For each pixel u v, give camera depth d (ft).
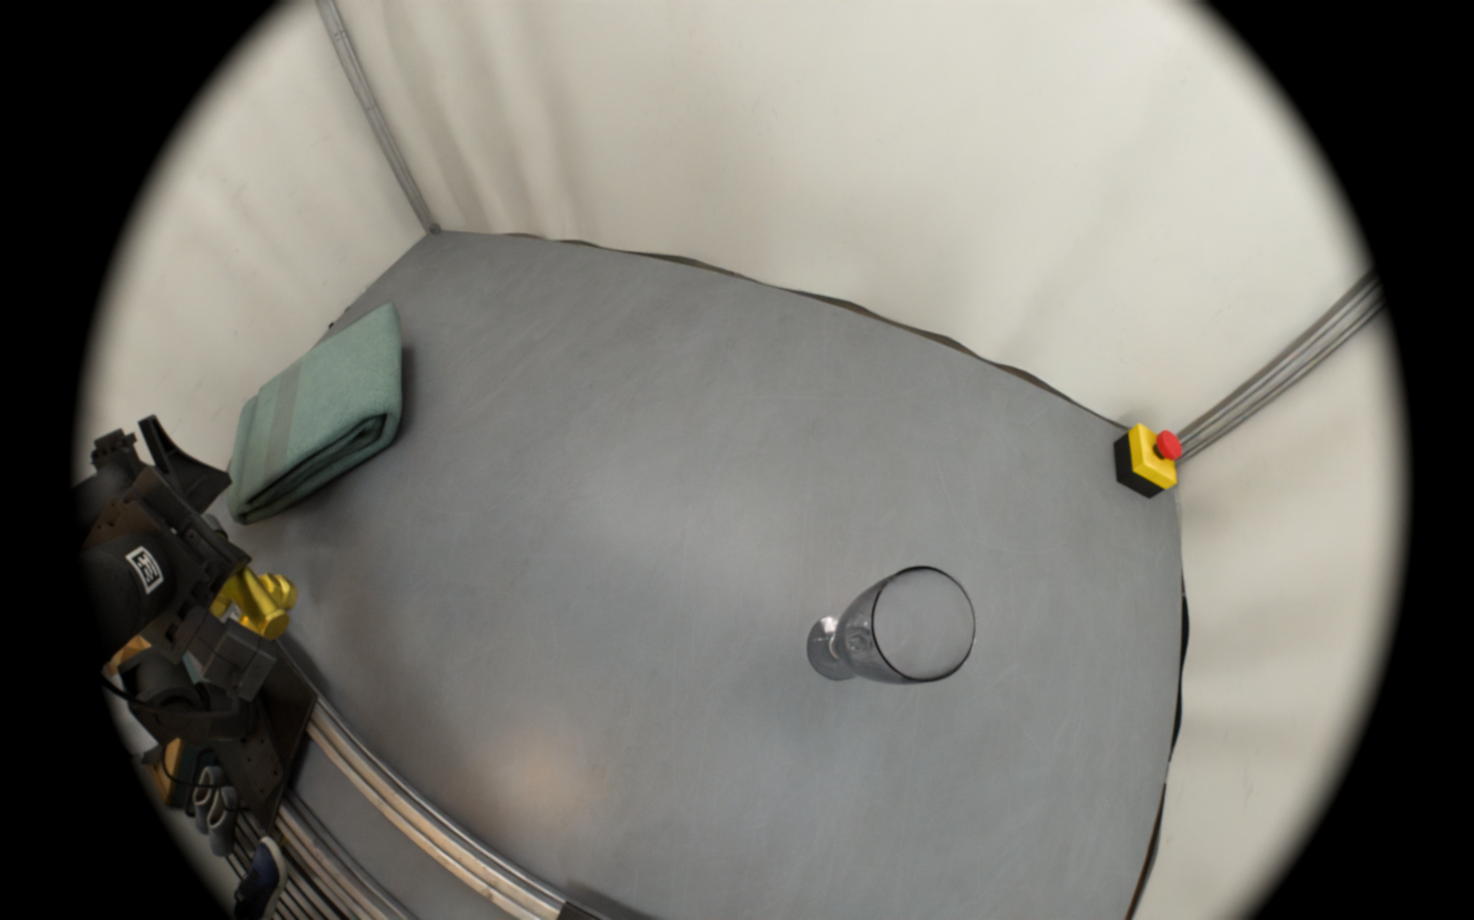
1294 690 0.542
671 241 1.835
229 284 1.091
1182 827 0.702
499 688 1.057
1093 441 1.483
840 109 1.038
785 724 1.048
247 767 0.681
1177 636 1.100
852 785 0.969
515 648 1.113
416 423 1.464
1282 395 0.832
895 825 0.911
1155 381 1.258
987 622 1.167
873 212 1.352
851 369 1.589
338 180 1.406
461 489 1.337
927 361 1.626
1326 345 0.589
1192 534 1.219
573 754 0.990
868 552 1.269
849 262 1.591
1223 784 0.635
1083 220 0.964
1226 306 0.841
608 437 1.435
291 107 0.916
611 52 1.036
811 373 1.574
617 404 1.497
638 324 1.683
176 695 0.480
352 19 0.824
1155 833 2.511
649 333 1.658
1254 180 0.499
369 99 1.248
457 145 1.535
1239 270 0.722
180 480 0.572
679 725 1.042
